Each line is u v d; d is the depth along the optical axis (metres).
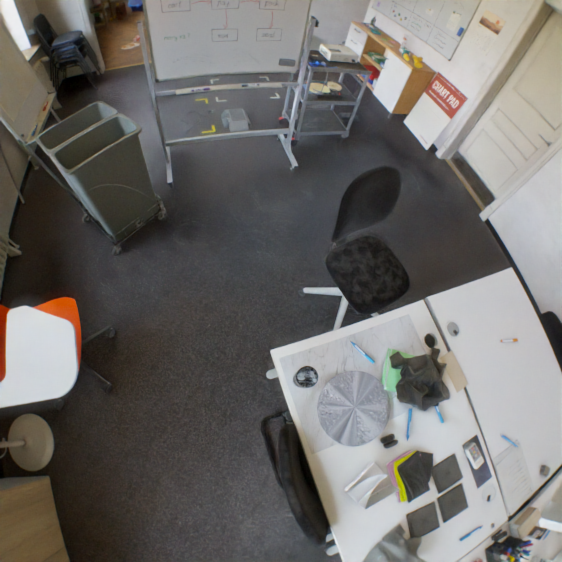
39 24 2.029
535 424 1.055
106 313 1.790
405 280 1.614
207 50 1.538
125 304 1.837
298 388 1.048
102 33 3.998
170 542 1.223
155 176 2.377
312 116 2.779
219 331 1.840
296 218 2.331
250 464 1.496
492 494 0.890
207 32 1.426
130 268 1.960
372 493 0.890
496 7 1.636
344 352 1.132
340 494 0.882
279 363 1.085
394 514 0.854
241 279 2.026
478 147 2.627
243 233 2.203
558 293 1.960
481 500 0.880
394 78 2.881
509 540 0.761
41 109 1.529
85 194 1.422
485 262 2.404
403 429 1.011
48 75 2.591
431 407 1.060
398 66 2.747
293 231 2.267
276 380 1.741
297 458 0.986
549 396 1.128
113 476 1.350
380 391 1.056
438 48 2.478
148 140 2.589
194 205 2.274
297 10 1.414
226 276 2.023
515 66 1.849
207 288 1.965
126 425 1.499
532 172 1.975
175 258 2.039
